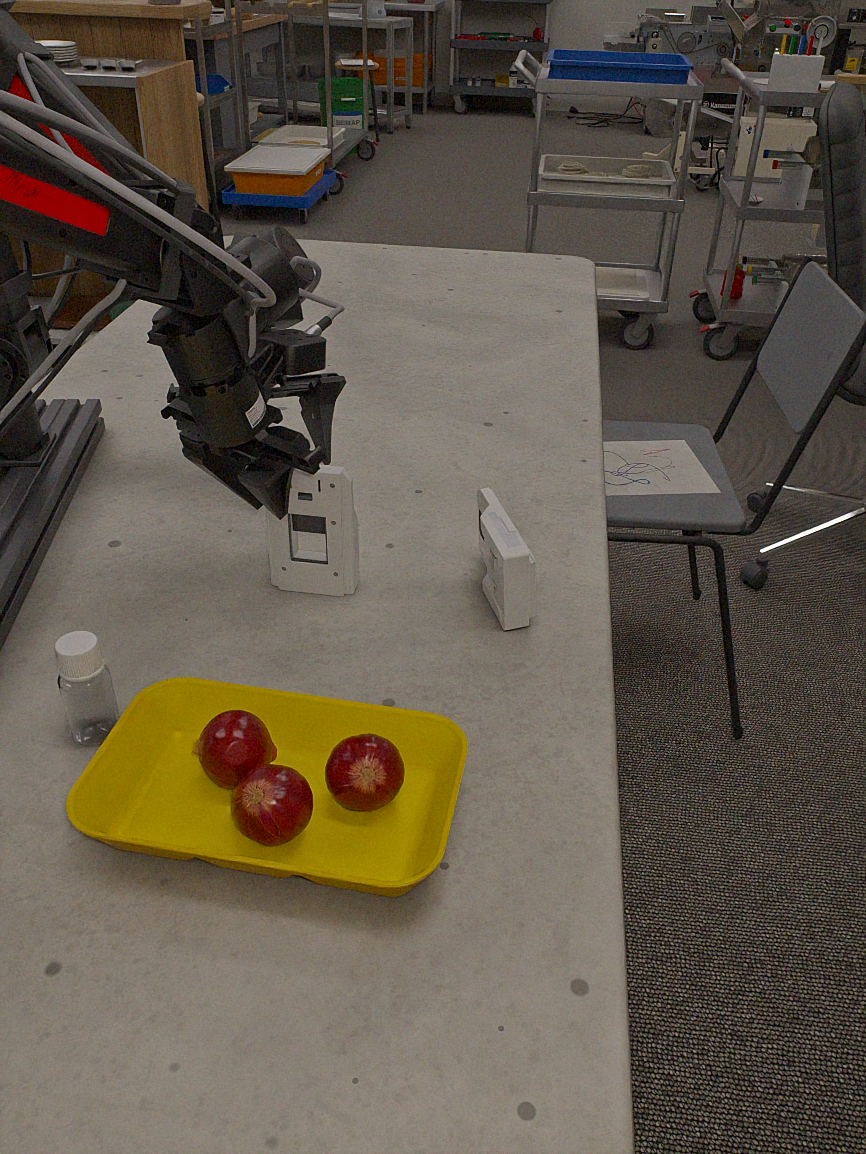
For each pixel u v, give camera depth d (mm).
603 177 3209
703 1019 1347
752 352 3526
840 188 1755
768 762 1771
